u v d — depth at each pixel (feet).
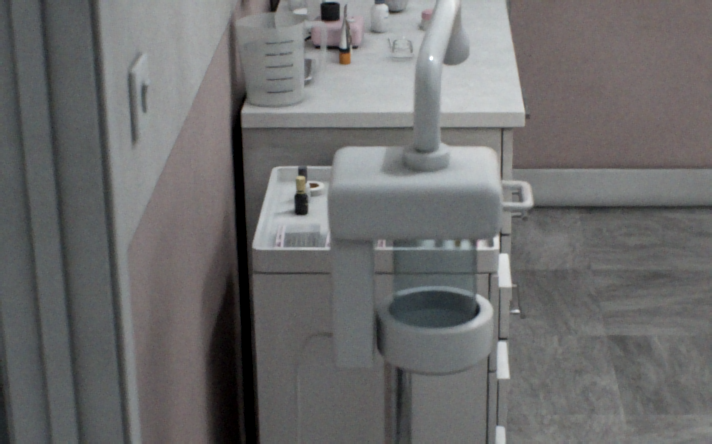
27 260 5.969
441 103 9.711
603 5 15.622
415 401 8.654
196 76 8.279
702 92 15.896
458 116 9.575
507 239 9.887
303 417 8.717
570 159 16.205
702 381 12.815
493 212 6.797
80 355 6.102
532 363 13.160
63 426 6.179
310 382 8.638
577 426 12.183
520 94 9.852
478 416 8.671
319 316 8.495
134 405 6.319
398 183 6.808
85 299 6.016
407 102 9.740
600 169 16.191
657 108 15.975
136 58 6.584
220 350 9.209
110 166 5.865
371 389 8.639
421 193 6.780
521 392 12.701
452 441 8.733
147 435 6.825
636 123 16.040
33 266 5.976
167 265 7.351
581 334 13.640
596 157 16.186
